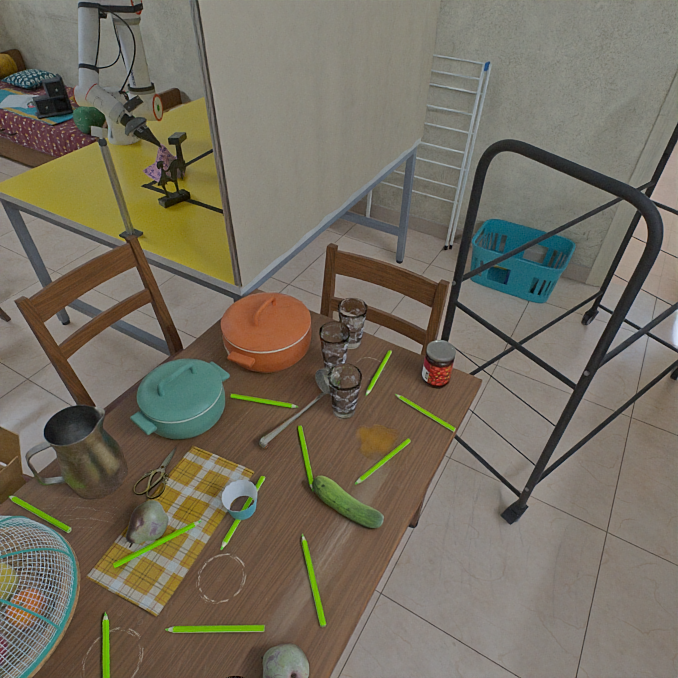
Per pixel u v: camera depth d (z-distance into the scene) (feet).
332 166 6.057
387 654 5.041
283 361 4.252
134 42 6.623
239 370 4.441
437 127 9.306
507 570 5.662
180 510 3.468
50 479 3.407
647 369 7.975
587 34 7.349
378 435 3.963
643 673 4.960
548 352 8.215
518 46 7.882
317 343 4.707
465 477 6.513
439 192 10.069
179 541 3.313
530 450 6.831
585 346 8.333
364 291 9.299
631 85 7.441
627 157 8.020
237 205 4.726
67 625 2.747
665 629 5.251
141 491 3.578
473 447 6.850
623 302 3.790
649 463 6.714
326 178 6.069
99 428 3.271
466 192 9.774
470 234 4.811
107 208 6.448
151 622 2.966
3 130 11.893
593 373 4.306
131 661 2.821
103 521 3.412
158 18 11.048
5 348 8.067
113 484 3.506
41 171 7.169
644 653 5.087
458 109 8.920
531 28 7.656
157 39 11.402
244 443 3.887
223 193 4.577
